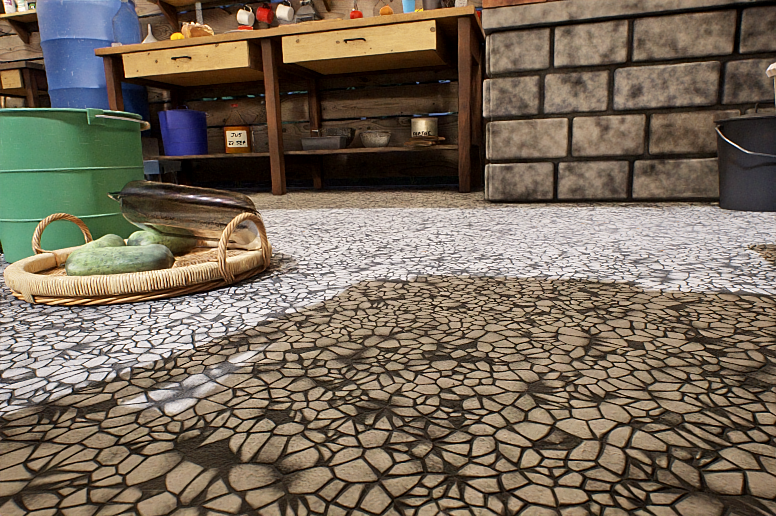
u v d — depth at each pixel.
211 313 0.611
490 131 1.837
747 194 1.399
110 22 3.051
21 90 3.474
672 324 0.519
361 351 0.474
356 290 0.696
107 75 2.906
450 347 0.477
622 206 1.643
